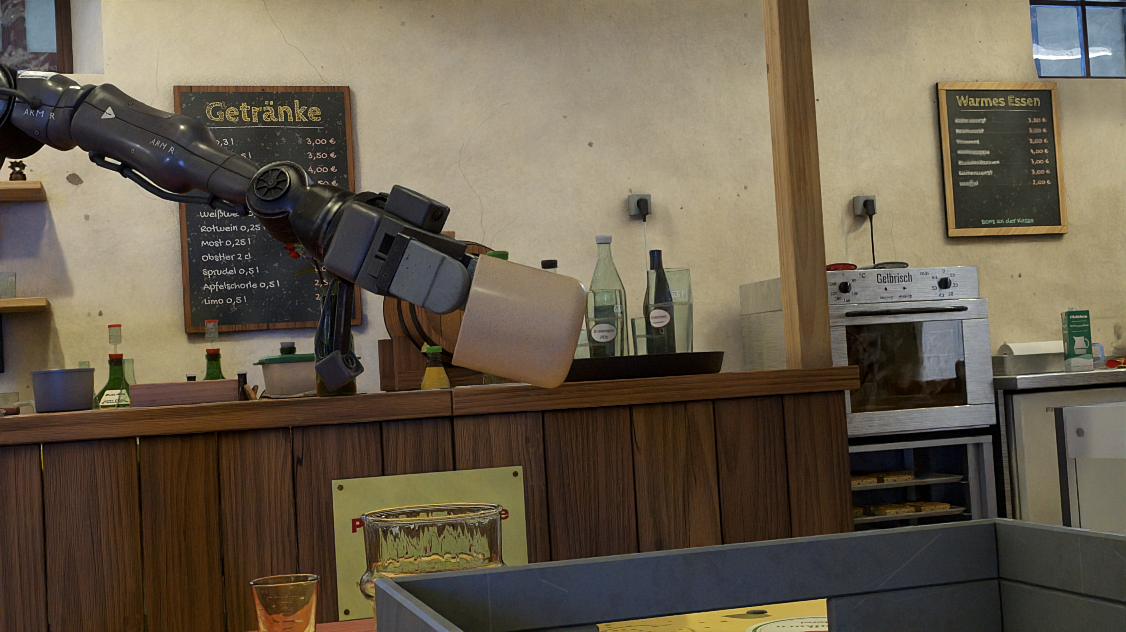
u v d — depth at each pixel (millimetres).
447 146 4550
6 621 1976
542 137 4645
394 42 4524
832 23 4974
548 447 2213
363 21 4501
